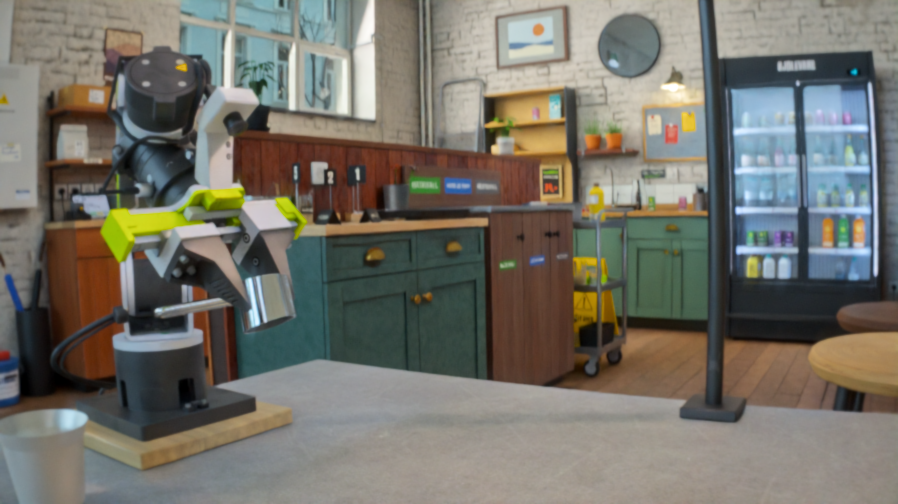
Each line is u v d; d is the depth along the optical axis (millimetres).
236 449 642
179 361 666
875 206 4237
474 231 2982
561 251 3709
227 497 525
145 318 671
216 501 516
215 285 509
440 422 731
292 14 5785
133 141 552
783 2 4993
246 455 626
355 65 6371
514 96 6284
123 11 4097
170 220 513
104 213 3879
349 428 713
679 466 572
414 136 6801
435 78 6757
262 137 2589
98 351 3640
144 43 4261
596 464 591
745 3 5157
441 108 6739
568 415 742
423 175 3425
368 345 2428
